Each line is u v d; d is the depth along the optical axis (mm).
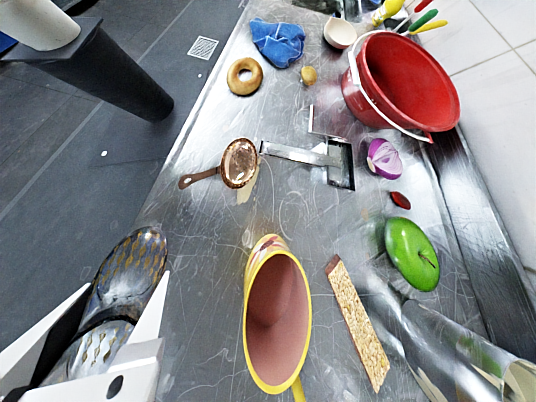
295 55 527
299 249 302
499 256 290
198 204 315
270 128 416
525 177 295
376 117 397
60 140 915
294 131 421
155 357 92
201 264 274
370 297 283
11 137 889
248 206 325
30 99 1002
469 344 205
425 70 453
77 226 751
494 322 277
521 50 342
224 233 298
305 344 200
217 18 1653
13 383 94
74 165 865
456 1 501
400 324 270
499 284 282
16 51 434
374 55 537
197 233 293
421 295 294
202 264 274
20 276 655
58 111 991
